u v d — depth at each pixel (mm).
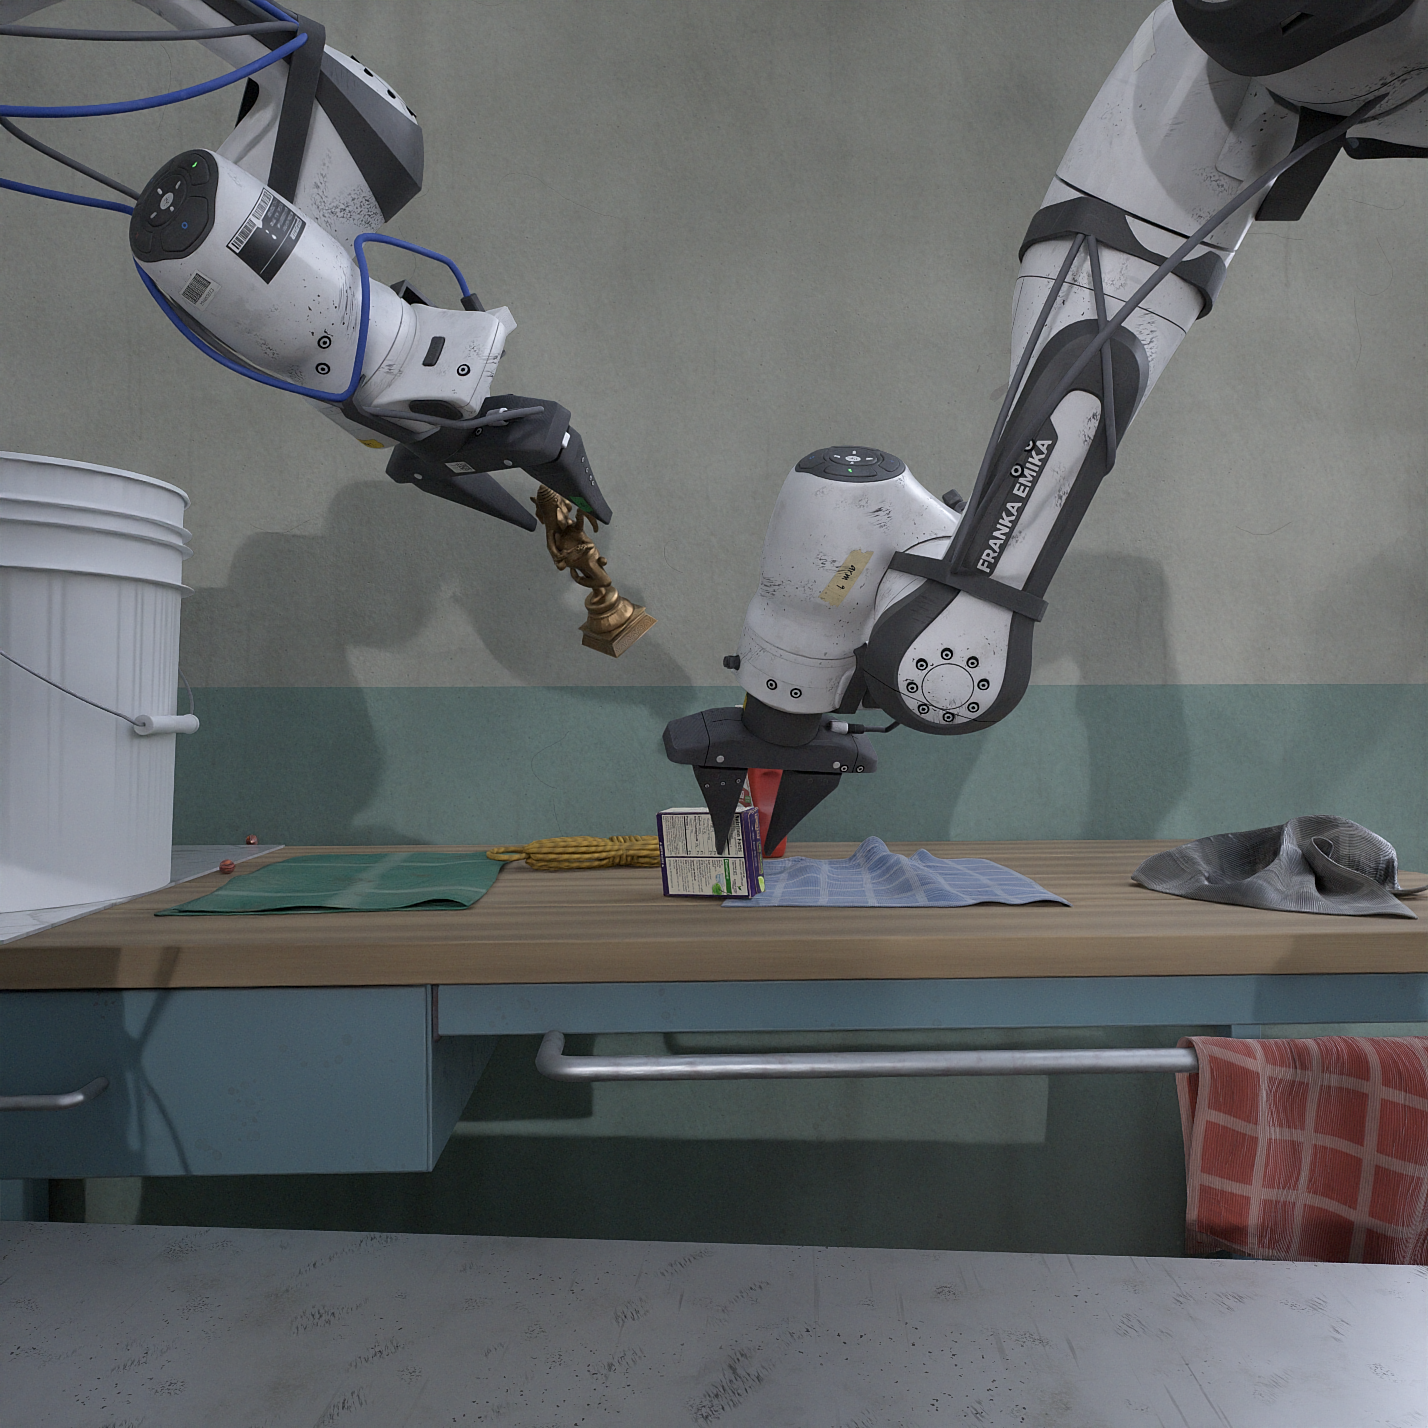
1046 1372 511
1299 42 482
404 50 1375
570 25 1382
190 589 1038
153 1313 565
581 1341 538
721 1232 1395
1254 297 1413
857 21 1394
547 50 1381
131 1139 791
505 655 1383
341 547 1375
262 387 1371
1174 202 597
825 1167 1399
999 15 1400
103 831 942
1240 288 1412
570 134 1383
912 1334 543
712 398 1390
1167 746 1412
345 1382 505
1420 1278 594
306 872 1110
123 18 1364
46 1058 788
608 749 1388
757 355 1392
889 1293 581
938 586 671
